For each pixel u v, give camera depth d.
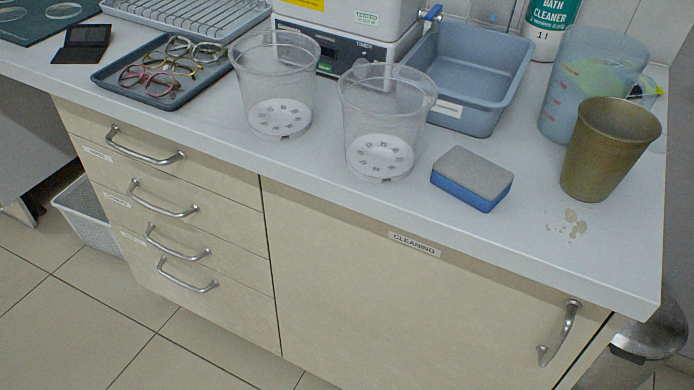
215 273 1.114
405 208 0.635
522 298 0.694
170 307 1.520
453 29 0.884
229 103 0.795
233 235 0.965
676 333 1.086
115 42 0.931
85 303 1.520
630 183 0.685
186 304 1.324
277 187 0.798
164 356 1.403
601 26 0.943
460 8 1.047
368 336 0.970
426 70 0.879
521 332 0.743
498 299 0.719
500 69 0.886
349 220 0.765
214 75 0.822
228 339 1.448
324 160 0.699
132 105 0.782
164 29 0.958
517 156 0.721
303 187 0.701
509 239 0.602
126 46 0.921
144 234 1.084
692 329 1.313
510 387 0.851
